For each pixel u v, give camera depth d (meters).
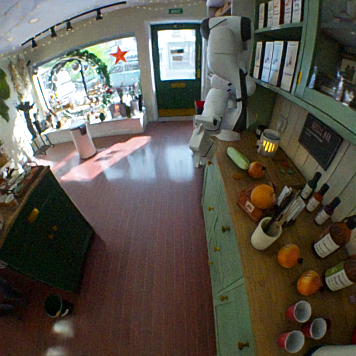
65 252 0.909
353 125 0.224
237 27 0.386
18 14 0.558
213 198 1.011
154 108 3.092
